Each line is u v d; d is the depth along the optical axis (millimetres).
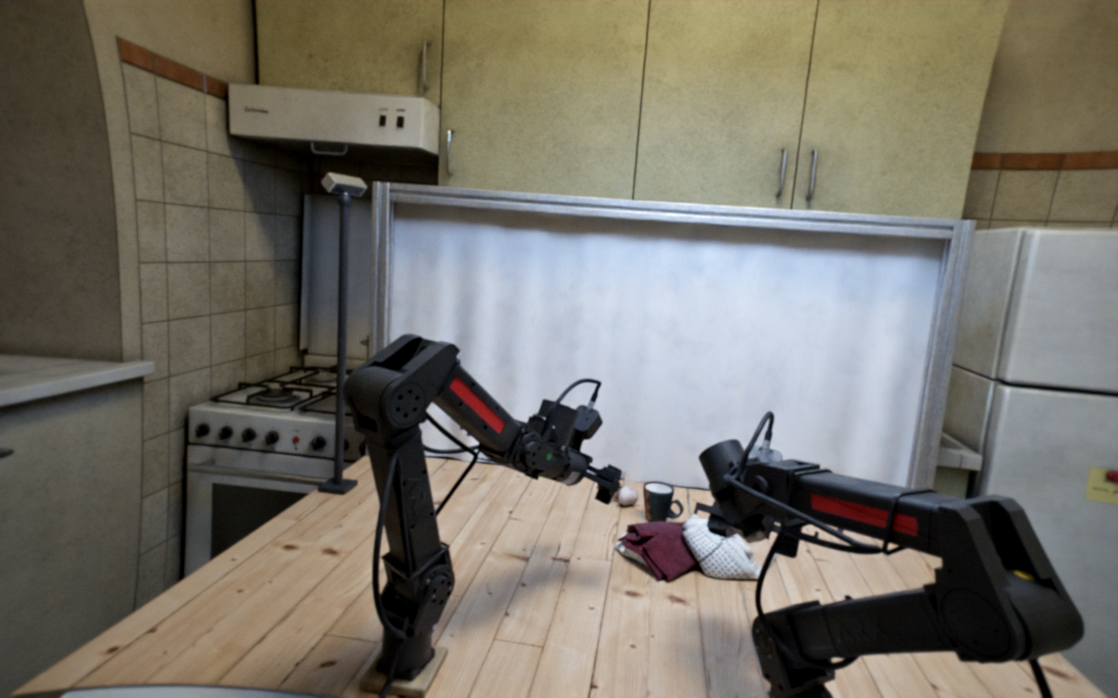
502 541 1183
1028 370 1475
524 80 1810
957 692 885
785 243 1427
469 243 1521
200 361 1789
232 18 1822
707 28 1734
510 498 1379
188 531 1771
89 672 827
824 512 686
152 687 798
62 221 1514
